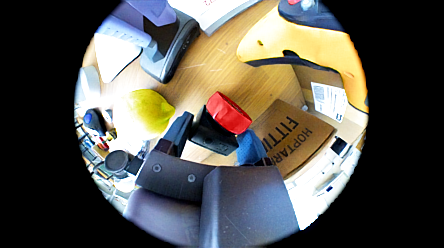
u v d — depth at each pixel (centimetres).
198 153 17.8
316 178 58.3
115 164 10.6
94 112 8.0
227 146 8.5
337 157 47.0
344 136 6.6
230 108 7.2
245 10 7.3
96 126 7.6
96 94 6.9
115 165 10.4
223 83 11.9
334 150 52.0
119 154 13.8
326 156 65.8
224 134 8.5
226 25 8.3
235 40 9.4
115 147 15.0
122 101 5.4
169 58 6.9
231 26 8.4
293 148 7.0
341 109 5.9
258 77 12.0
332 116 8.7
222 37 9.1
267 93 13.4
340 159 41.7
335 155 52.5
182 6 5.7
